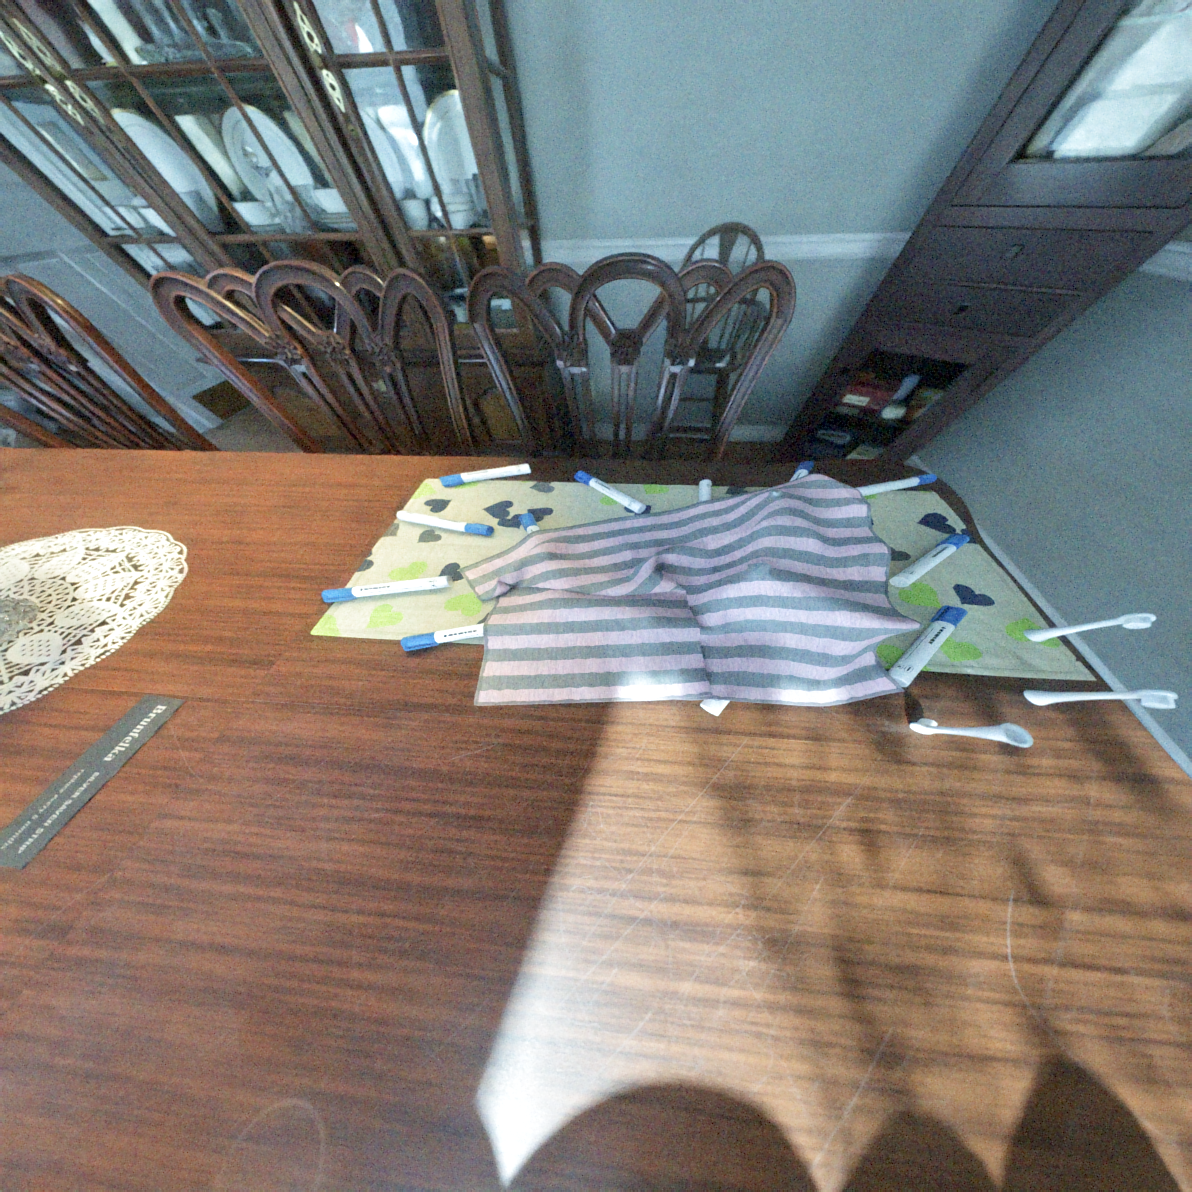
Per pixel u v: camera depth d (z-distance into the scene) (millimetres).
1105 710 264
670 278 465
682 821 226
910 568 342
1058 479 1034
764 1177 146
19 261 1406
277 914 202
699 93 835
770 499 337
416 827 227
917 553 371
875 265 1125
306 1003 180
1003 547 1169
